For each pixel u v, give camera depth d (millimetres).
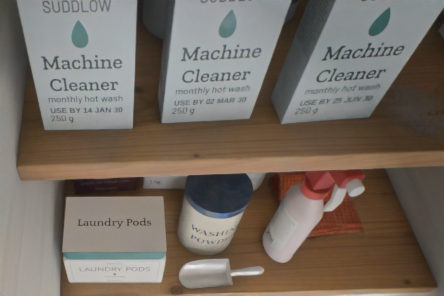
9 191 367
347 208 737
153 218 628
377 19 320
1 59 354
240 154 393
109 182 758
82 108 390
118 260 622
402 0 308
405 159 395
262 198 765
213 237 656
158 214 631
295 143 397
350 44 337
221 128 410
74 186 762
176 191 779
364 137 398
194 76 368
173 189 782
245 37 337
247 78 372
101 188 772
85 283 692
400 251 703
